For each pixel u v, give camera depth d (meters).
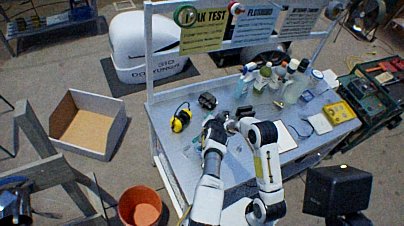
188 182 1.188
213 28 1.141
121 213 1.546
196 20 0.971
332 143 1.707
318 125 1.502
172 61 2.528
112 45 2.211
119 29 2.068
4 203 0.697
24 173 0.809
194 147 1.305
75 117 2.252
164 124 1.364
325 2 1.287
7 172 0.778
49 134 1.940
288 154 1.359
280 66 1.475
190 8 0.914
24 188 0.767
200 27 1.102
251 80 1.431
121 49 2.160
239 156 1.309
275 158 0.775
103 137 2.171
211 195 0.512
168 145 1.291
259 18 1.204
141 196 1.756
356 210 0.313
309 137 1.453
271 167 0.771
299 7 1.242
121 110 2.069
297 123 1.505
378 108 1.751
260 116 1.492
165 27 2.244
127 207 1.729
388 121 2.546
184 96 1.502
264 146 0.761
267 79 1.491
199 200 0.502
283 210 0.788
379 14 3.714
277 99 1.602
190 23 0.973
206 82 1.498
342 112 1.633
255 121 0.838
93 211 1.334
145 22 0.951
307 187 0.355
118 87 2.527
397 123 2.734
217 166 0.596
